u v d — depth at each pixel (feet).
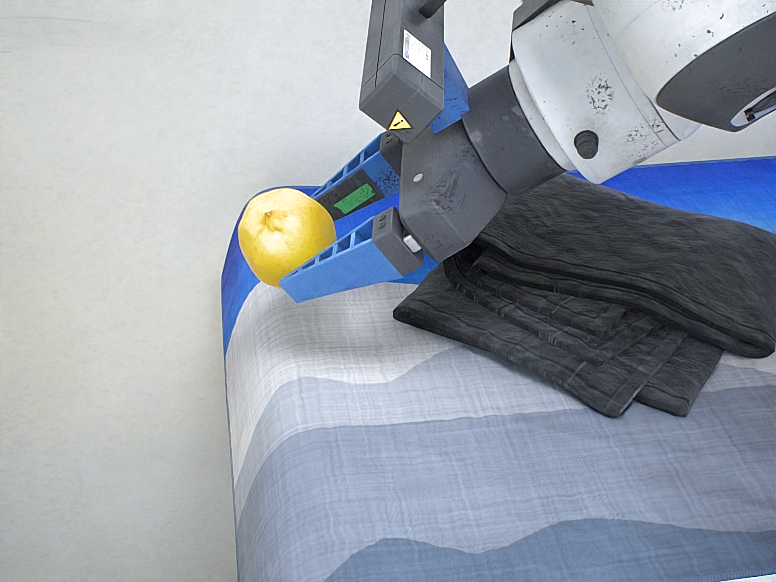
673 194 2.752
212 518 3.426
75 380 3.051
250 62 2.630
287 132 2.747
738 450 1.962
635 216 2.439
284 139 2.756
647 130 1.665
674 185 2.792
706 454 1.952
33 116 2.612
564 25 1.667
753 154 3.022
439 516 1.817
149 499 3.339
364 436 1.974
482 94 1.769
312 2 2.575
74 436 3.158
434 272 2.364
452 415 2.033
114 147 2.690
